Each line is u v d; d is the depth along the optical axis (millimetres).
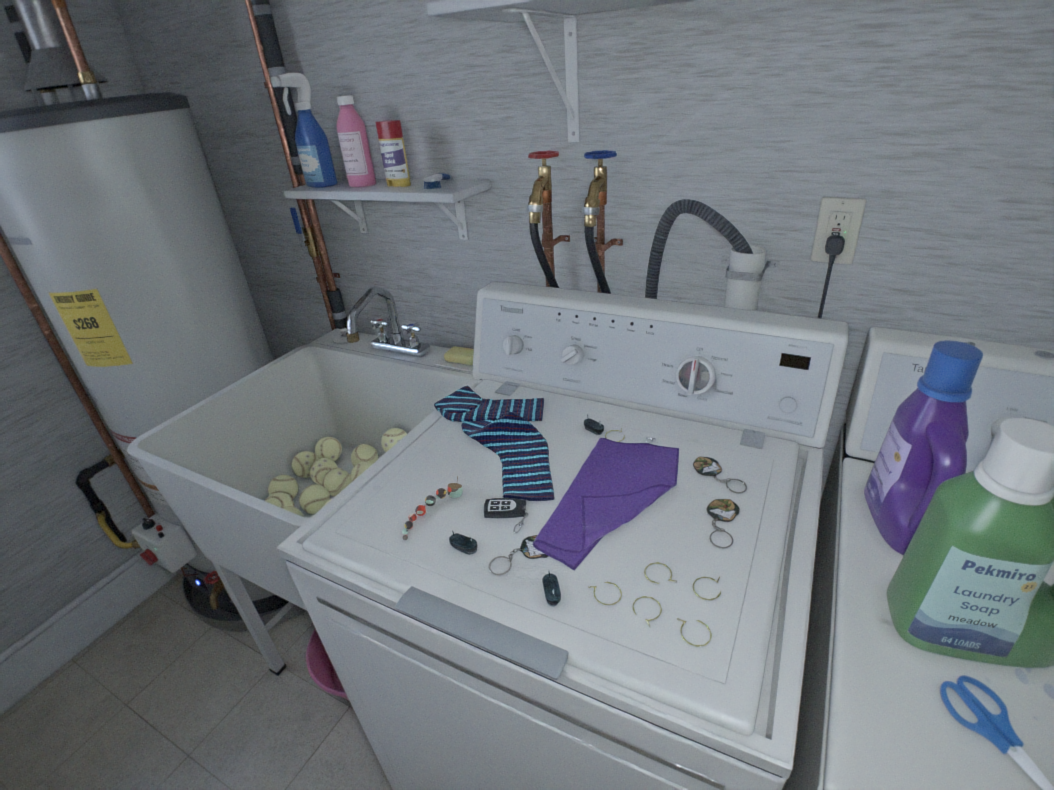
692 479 810
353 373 1459
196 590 1860
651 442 896
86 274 1143
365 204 1388
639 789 627
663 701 539
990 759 466
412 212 1333
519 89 1064
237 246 1715
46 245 1105
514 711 673
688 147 977
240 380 1341
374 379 1429
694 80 919
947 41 743
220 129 1493
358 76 1212
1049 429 462
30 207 1062
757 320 894
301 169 1359
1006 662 534
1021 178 779
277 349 1894
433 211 1303
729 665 558
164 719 1467
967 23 723
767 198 959
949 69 757
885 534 694
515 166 1150
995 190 801
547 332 1053
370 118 1253
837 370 840
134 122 1092
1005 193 797
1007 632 515
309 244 1478
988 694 514
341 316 1573
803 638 589
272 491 1376
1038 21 687
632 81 964
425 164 1248
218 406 1285
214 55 1371
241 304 1428
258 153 1472
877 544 693
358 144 1190
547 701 625
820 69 830
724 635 586
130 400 1309
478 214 1250
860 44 791
